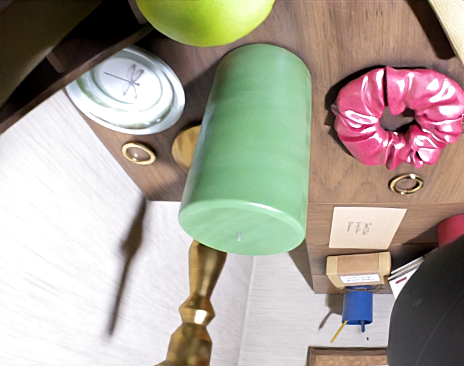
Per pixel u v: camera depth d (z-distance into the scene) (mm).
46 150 306
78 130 352
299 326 941
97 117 284
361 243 637
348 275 680
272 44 228
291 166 184
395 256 674
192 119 306
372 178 339
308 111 219
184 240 610
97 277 377
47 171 308
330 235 623
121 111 290
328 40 217
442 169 307
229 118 195
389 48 212
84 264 357
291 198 176
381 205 515
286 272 1040
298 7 200
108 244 402
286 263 1056
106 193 401
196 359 233
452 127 234
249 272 1037
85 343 343
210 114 209
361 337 879
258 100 198
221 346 786
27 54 142
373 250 660
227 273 837
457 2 150
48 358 284
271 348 924
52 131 313
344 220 569
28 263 278
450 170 306
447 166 302
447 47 198
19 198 272
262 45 225
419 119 240
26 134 280
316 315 947
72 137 343
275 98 201
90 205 372
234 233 195
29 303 273
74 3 154
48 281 301
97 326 368
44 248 300
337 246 660
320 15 202
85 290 354
